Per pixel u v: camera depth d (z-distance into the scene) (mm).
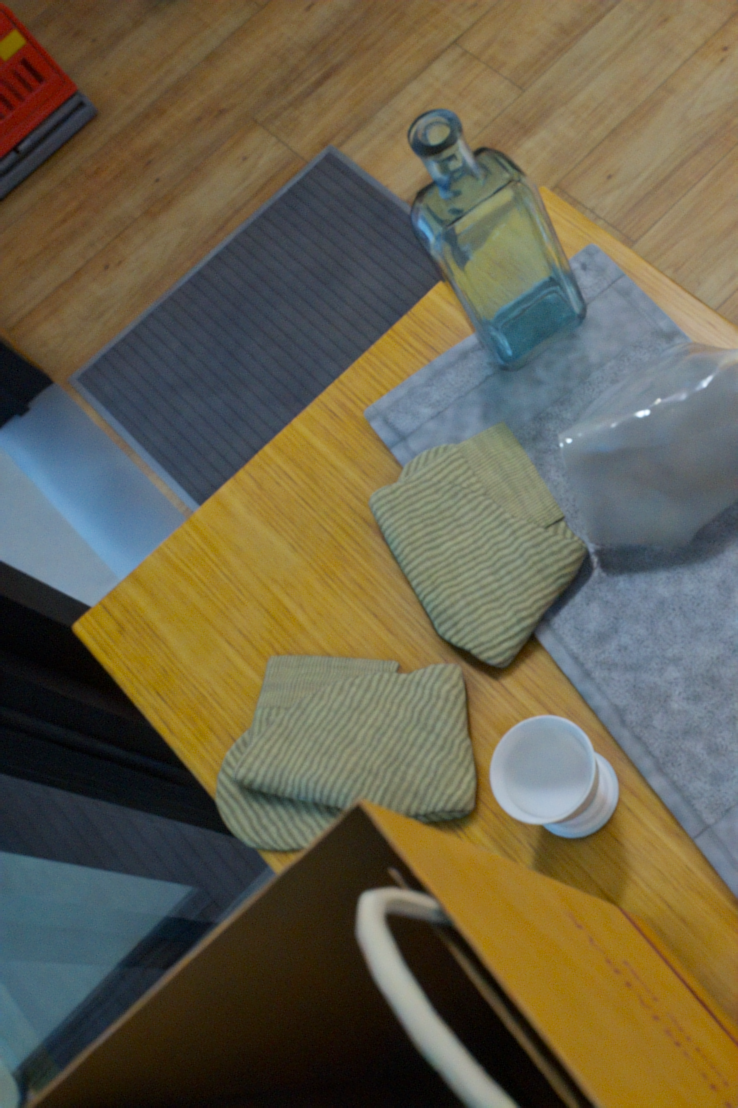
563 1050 242
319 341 1823
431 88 1979
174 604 697
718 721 607
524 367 708
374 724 629
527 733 567
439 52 2005
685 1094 314
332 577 684
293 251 1898
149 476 1792
